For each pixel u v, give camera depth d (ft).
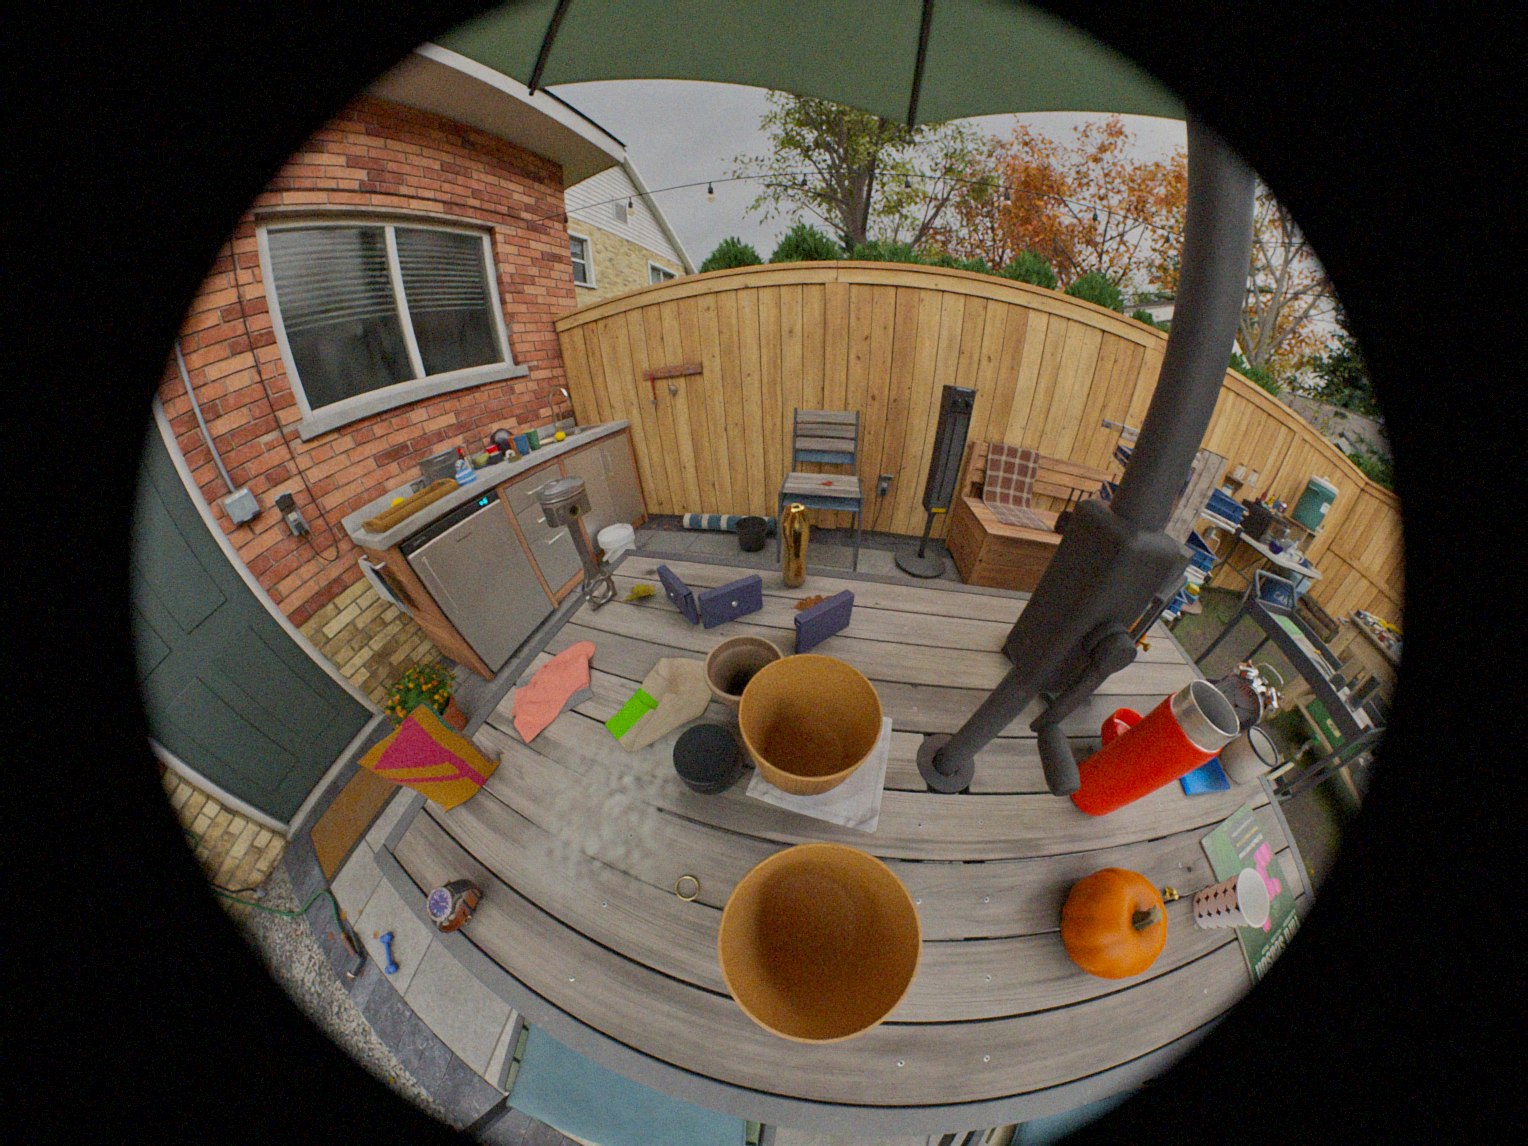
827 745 1.265
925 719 1.401
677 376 6.310
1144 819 0.713
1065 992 0.335
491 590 4.124
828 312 4.864
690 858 0.946
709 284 4.884
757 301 5.015
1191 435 0.263
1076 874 0.666
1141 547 0.375
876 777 1.192
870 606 2.106
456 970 1.067
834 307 4.779
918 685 1.572
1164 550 0.359
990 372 4.753
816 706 1.344
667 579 1.973
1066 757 0.524
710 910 0.790
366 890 1.250
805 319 5.082
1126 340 3.263
